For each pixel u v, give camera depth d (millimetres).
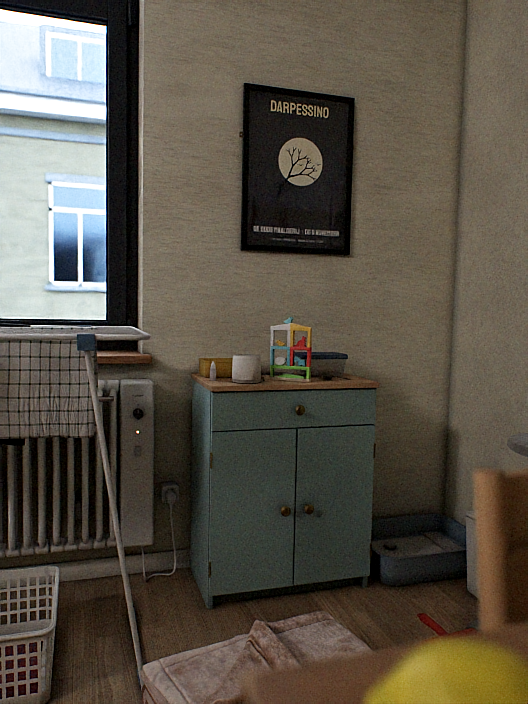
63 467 2076
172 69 2079
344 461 2014
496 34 2243
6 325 1656
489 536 549
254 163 2186
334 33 2249
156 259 2115
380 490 2471
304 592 2056
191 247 2150
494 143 2256
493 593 546
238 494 1907
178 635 1773
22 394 1567
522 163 2114
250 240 2205
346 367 2378
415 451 2507
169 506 2203
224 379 2012
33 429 1581
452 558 2156
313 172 2259
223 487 1890
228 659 1453
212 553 1897
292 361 2002
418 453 2513
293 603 1979
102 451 1395
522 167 2114
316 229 2281
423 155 2405
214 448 1870
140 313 2180
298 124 2225
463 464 2446
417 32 2353
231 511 1905
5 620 1836
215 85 2129
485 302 2310
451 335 2515
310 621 1606
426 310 2468
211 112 2132
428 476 2537
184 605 1950
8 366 1550
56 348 1586
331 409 1983
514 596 558
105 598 1986
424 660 299
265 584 1962
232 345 2226
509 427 2183
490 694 275
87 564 2117
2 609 1901
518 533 571
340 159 2288
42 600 1963
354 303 2365
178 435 2191
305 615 1625
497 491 550
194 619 1865
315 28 2224
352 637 1538
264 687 377
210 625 1832
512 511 565
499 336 2233
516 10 2140
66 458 2076
